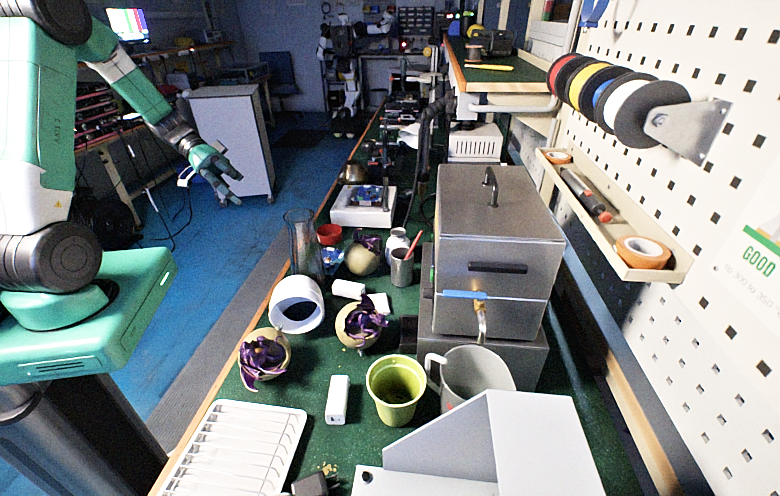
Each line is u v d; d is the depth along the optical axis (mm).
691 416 434
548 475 317
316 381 648
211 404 613
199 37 3888
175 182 3387
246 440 532
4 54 517
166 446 1307
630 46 511
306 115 5534
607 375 635
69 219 2189
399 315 786
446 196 565
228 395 627
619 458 530
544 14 1476
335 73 5109
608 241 454
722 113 340
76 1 564
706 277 353
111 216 2300
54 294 551
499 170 654
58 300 552
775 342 282
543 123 821
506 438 345
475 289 513
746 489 358
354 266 858
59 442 696
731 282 323
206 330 1791
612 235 466
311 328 706
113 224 2374
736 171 325
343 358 691
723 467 386
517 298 516
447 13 4334
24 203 514
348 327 682
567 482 312
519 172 644
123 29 2919
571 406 371
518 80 777
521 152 1292
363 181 1269
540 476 316
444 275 506
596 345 679
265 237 2528
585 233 745
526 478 315
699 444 420
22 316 551
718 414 395
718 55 352
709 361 411
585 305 716
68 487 750
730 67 337
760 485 344
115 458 841
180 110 2536
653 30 459
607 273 648
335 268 919
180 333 1776
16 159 509
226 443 554
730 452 378
